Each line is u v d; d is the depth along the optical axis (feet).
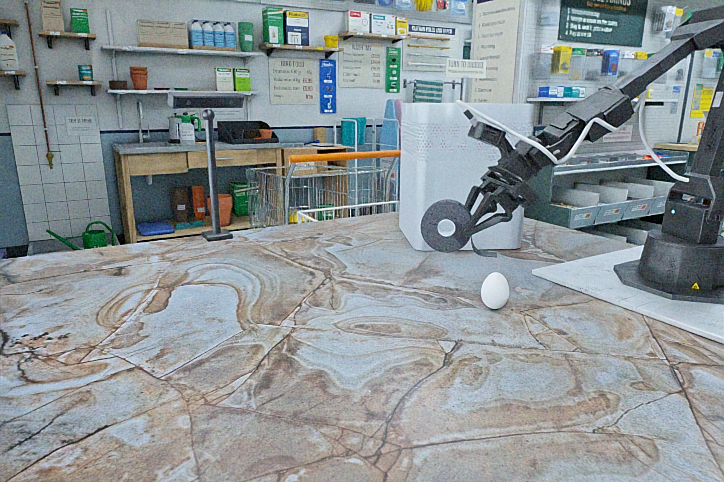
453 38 18.470
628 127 13.013
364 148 17.749
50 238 13.651
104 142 13.783
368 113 17.513
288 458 1.555
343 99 16.937
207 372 2.043
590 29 11.531
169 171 12.979
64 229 13.765
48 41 12.426
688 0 13.058
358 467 1.518
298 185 16.848
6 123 12.635
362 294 2.871
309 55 16.025
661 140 13.860
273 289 2.941
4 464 1.524
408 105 3.785
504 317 2.575
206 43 13.923
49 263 3.388
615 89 2.589
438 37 17.940
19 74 12.012
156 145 14.028
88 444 1.614
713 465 1.533
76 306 2.687
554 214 10.623
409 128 3.773
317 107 16.552
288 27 14.933
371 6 16.601
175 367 2.080
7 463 1.528
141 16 13.535
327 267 3.332
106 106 13.612
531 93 11.134
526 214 11.282
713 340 2.337
